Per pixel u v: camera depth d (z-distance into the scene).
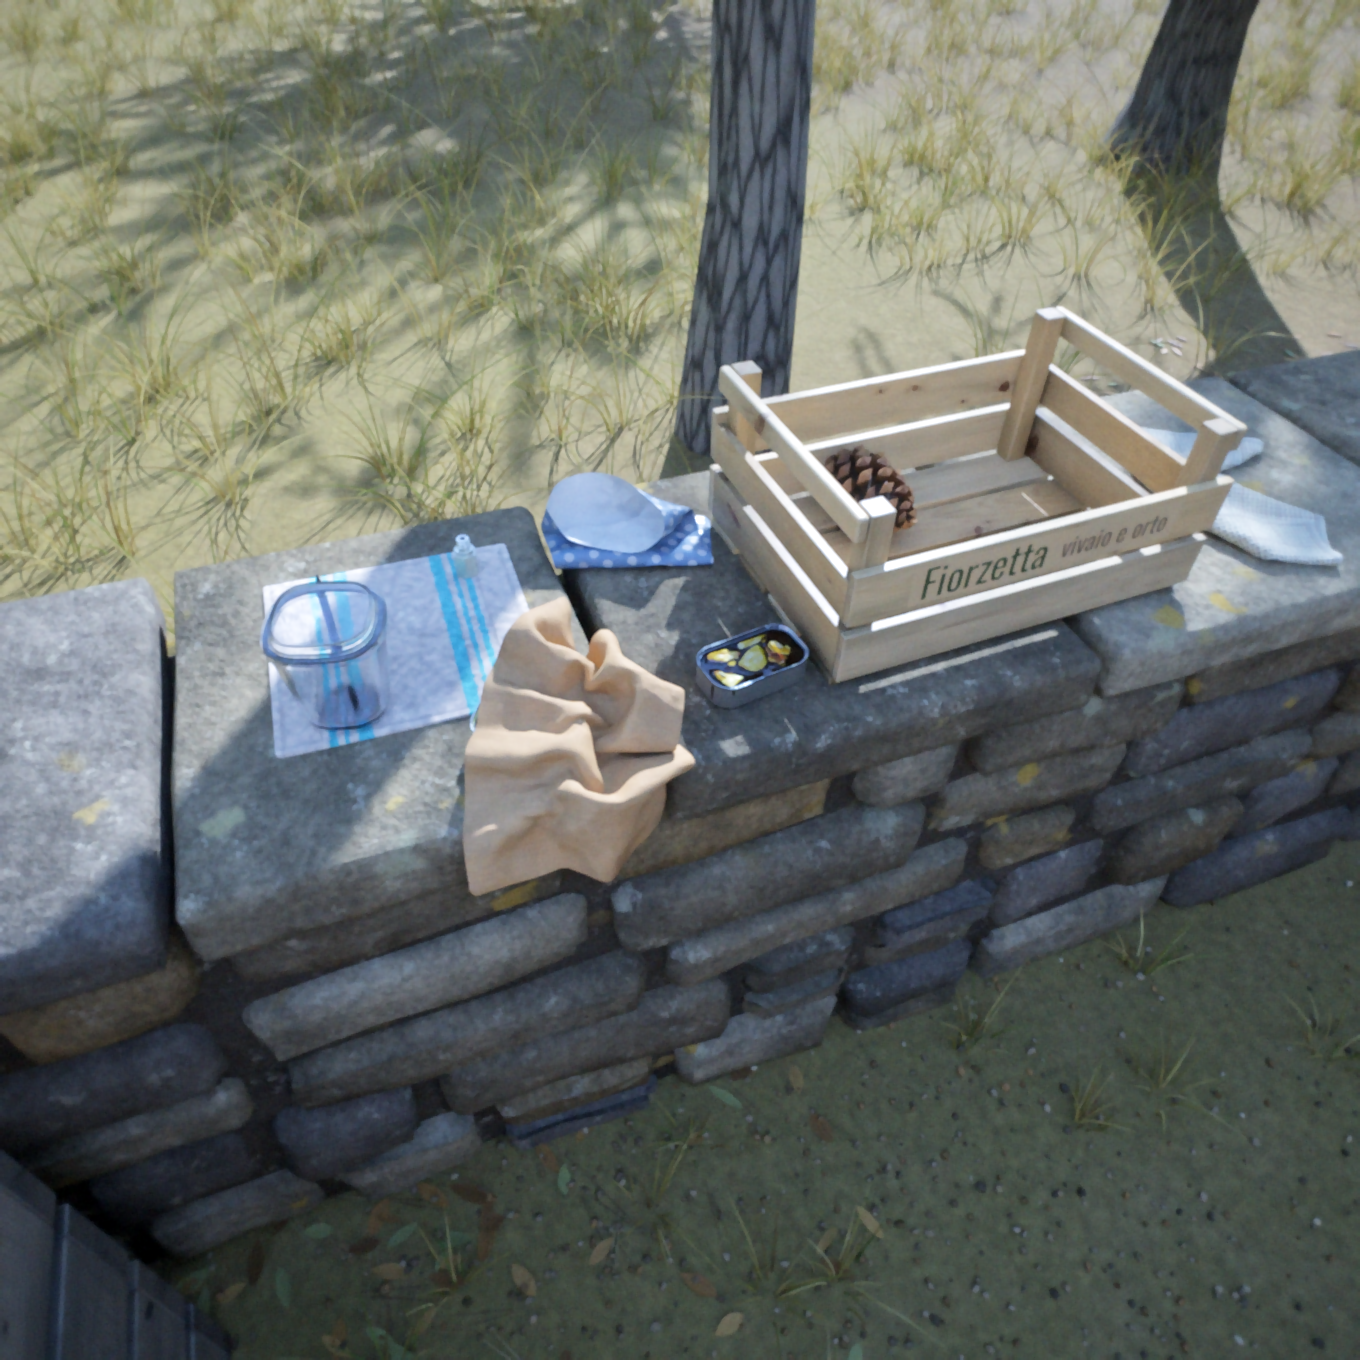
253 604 0.994
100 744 0.857
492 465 2.313
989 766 1.064
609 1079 1.269
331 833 0.798
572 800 0.803
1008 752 1.051
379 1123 1.093
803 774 0.914
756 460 1.078
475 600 1.001
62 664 0.926
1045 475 1.185
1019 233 3.658
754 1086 1.386
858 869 1.090
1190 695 1.161
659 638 0.974
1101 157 4.332
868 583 0.837
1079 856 1.367
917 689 0.933
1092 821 1.303
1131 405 1.331
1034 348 1.105
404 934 0.892
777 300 2.204
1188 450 1.216
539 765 0.819
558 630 0.894
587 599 1.031
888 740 0.923
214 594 1.003
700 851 0.970
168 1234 1.134
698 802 0.882
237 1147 1.082
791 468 0.886
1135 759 1.231
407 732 0.877
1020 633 0.994
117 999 0.803
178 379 2.600
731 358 2.306
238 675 0.922
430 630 0.968
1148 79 4.146
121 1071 0.887
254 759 0.850
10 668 0.920
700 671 0.907
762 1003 1.293
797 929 1.174
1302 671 1.217
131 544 2.161
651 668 0.943
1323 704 1.301
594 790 0.823
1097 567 0.959
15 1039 0.793
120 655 0.936
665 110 4.569
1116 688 1.014
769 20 1.784
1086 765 1.160
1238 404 1.341
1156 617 1.017
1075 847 1.362
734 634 0.981
